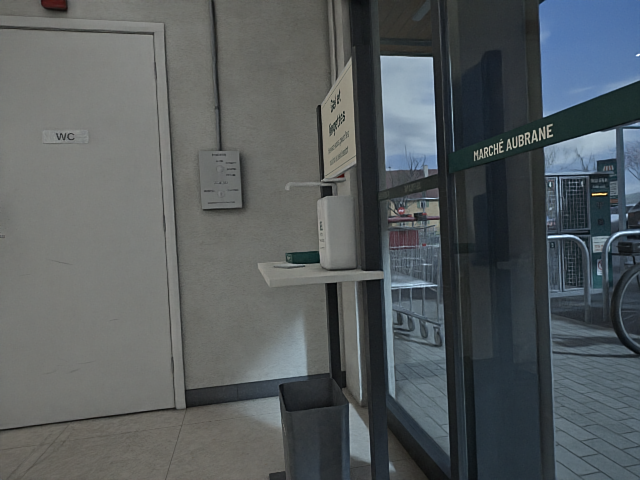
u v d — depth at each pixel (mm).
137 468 1699
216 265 2308
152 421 2132
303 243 2405
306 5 2390
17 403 2121
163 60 2226
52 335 2150
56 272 2150
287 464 1275
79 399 2179
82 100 2164
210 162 2247
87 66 2166
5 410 2111
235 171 2274
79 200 2167
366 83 1065
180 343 2262
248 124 2333
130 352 2226
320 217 1174
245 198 2335
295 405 1428
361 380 2171
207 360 2305
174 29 2248
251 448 1813
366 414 2088
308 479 1208
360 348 2168
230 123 2314
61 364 2160
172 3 2245
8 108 2096
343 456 1226
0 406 2106
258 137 2345
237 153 2275
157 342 2253
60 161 2147
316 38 2404
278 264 1458
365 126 1066
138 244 2227
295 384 1429
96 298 2189
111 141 2194
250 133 2336
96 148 2180
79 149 2164
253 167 2342
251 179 2341
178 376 2262
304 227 2404
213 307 2308
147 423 2111
